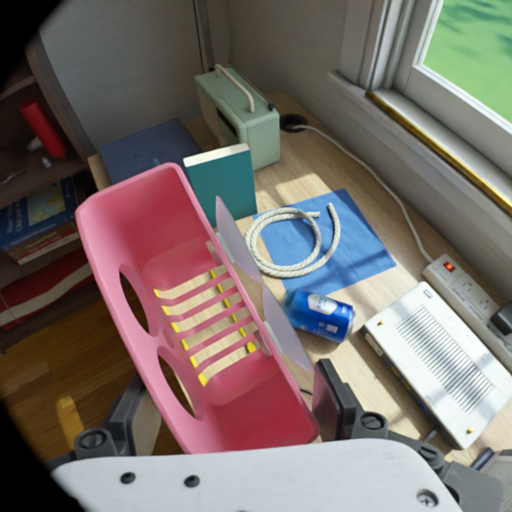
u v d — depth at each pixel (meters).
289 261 0.600
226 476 0.065
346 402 0.114
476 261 0.649
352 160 0.775
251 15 0.914
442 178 0.606
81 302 1.222
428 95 0.617
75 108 0.944
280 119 0.839
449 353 0.488
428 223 0.719
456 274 0.583
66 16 0.721
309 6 0.690
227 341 0.508
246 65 1.108
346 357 0.510
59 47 0.776
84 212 0.128
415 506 0.060
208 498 0.058
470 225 0.619
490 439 0.452
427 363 0.477
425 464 0.074
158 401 0.109
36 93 0.799
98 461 0.063
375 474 0.069
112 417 0.094
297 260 0.603
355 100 0.669
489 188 0.512
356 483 0.066
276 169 0.735
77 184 1.083
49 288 1.090
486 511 0.076
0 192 0.740
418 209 0.725
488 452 0.431
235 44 1.099
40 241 0.910
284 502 0.059
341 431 0.113
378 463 0.072
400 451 0.077
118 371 1.129
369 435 0.100
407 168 0.693
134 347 0.112
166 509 0.054
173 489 0.059
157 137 0.731
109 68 0.924
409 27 0.571
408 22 0.559
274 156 0.717
